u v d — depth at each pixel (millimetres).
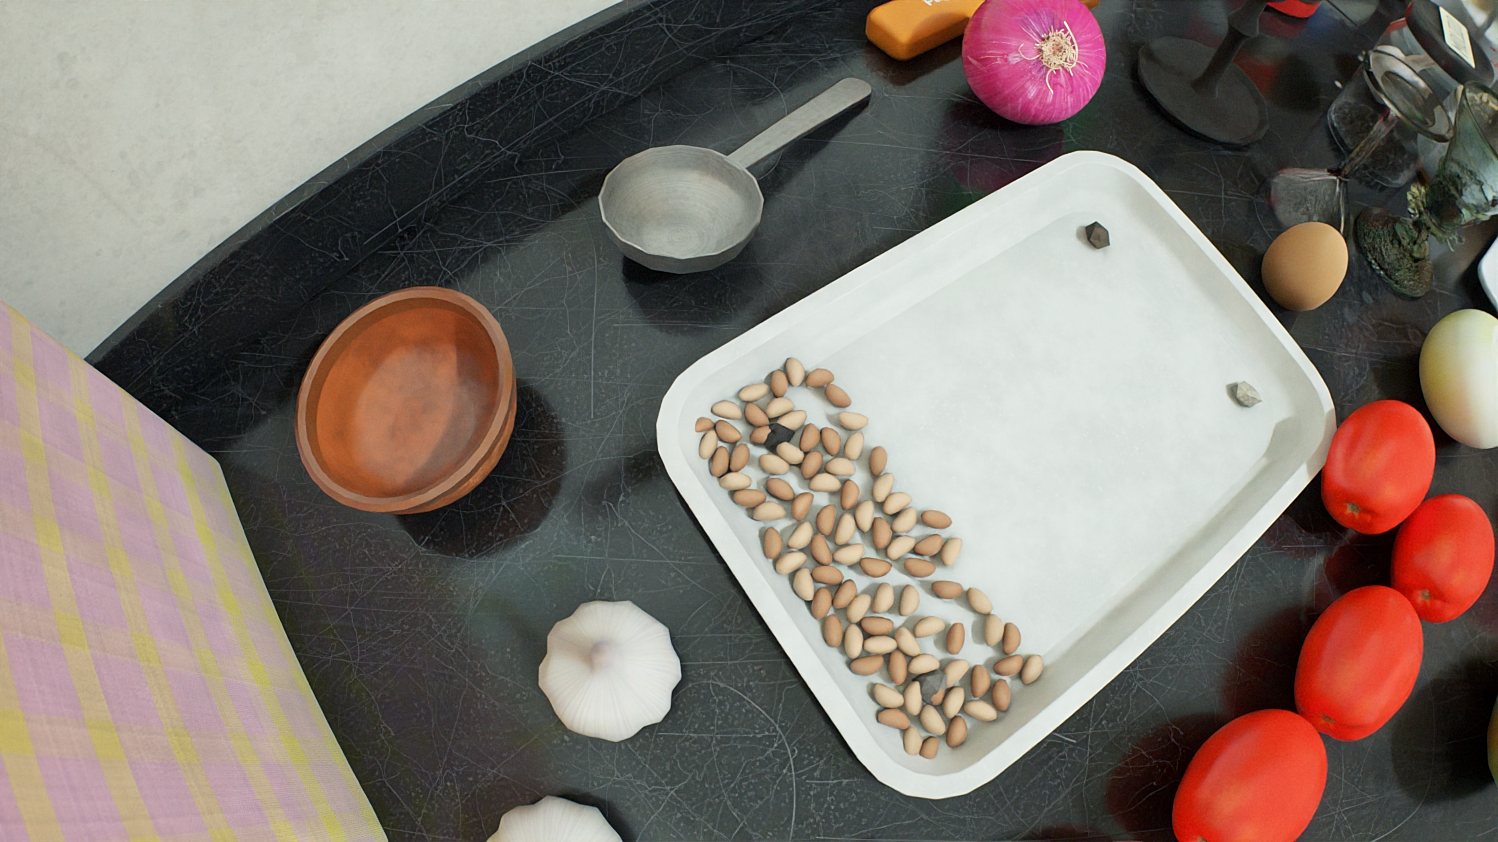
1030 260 339
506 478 312
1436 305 336
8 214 197
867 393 317
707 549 300
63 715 130
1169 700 272
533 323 337
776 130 352
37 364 189
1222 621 282
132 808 135
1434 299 338
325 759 254
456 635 289
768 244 348
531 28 318
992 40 327
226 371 335
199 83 227
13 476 153
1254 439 306
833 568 285
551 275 346
